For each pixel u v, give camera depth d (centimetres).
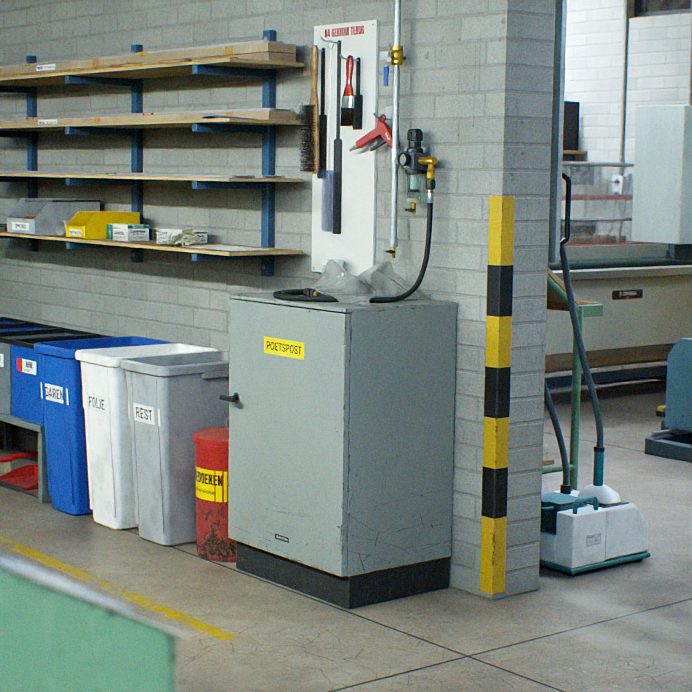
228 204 549.7
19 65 634.8
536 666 394.6
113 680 107.5
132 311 606.3
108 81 581.1
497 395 447.4
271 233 528.0
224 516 492.8
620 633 424.0
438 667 392.7
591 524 484.8
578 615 440.7
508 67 437.9
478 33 444.9
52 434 561.6
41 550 507.0
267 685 377.2
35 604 103.0
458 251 457.0
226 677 382.7
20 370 586.9
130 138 599.7
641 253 920.6
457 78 452.9
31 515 557.7
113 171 611.4
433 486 459.2
